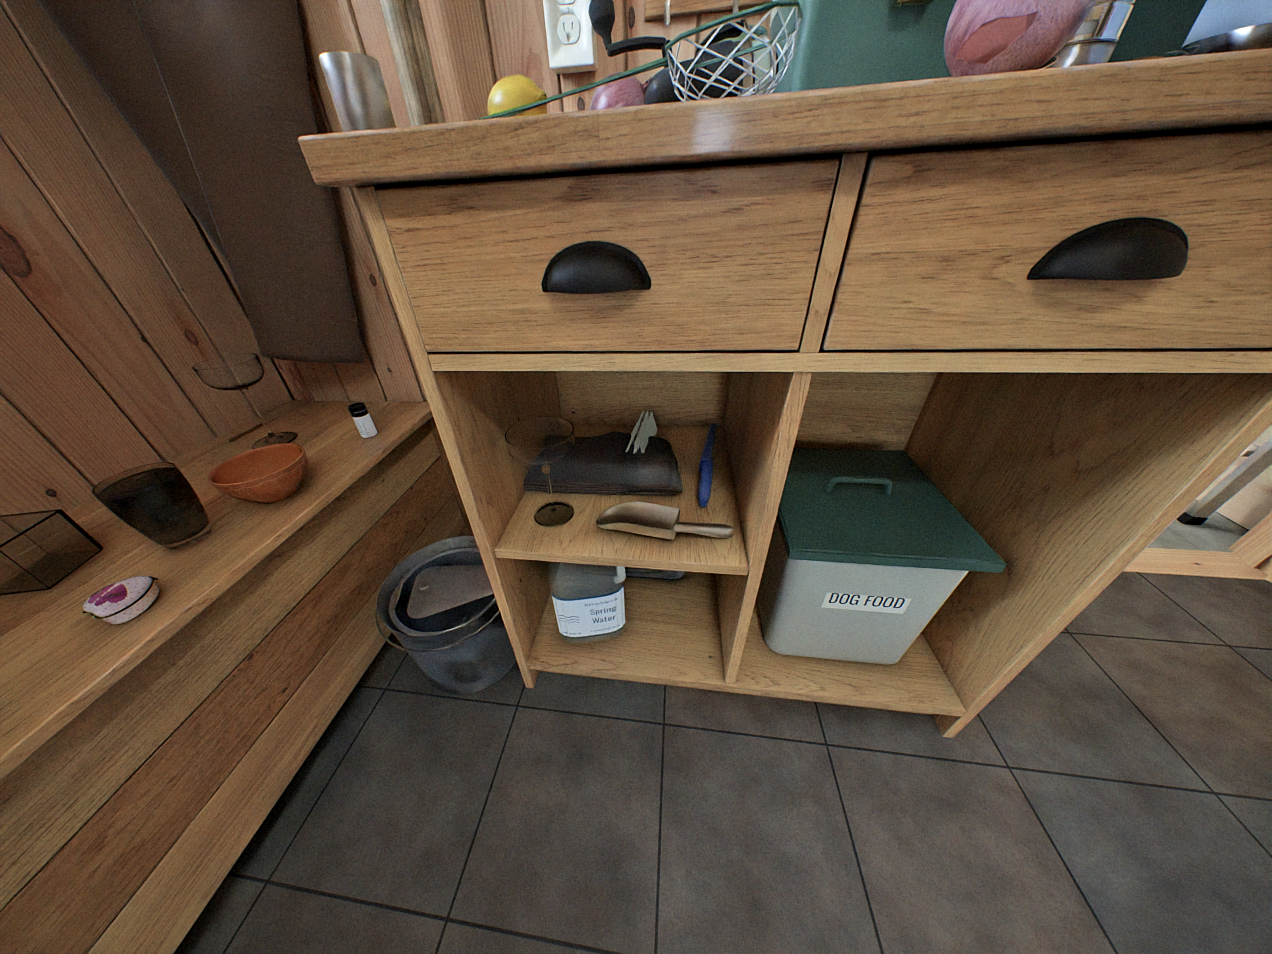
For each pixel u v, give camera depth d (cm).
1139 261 28.5
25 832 38.8
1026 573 58.0
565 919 57.0
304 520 64.1
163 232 79.2
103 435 72.1
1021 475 59.6
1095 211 29.2
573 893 59.2
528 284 37.5
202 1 56.4
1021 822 63.5
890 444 89.8
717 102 26.7
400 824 66.9
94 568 55.3
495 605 75.8
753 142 27.6
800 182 30.5
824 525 63.7
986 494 66.0
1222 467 38.9
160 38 59.7
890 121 26.1
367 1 61.8
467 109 67.7
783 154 28.3
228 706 56.6
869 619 68.2
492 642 79.2
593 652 80.6
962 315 34.1
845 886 58.5
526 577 77.3
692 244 33.8
